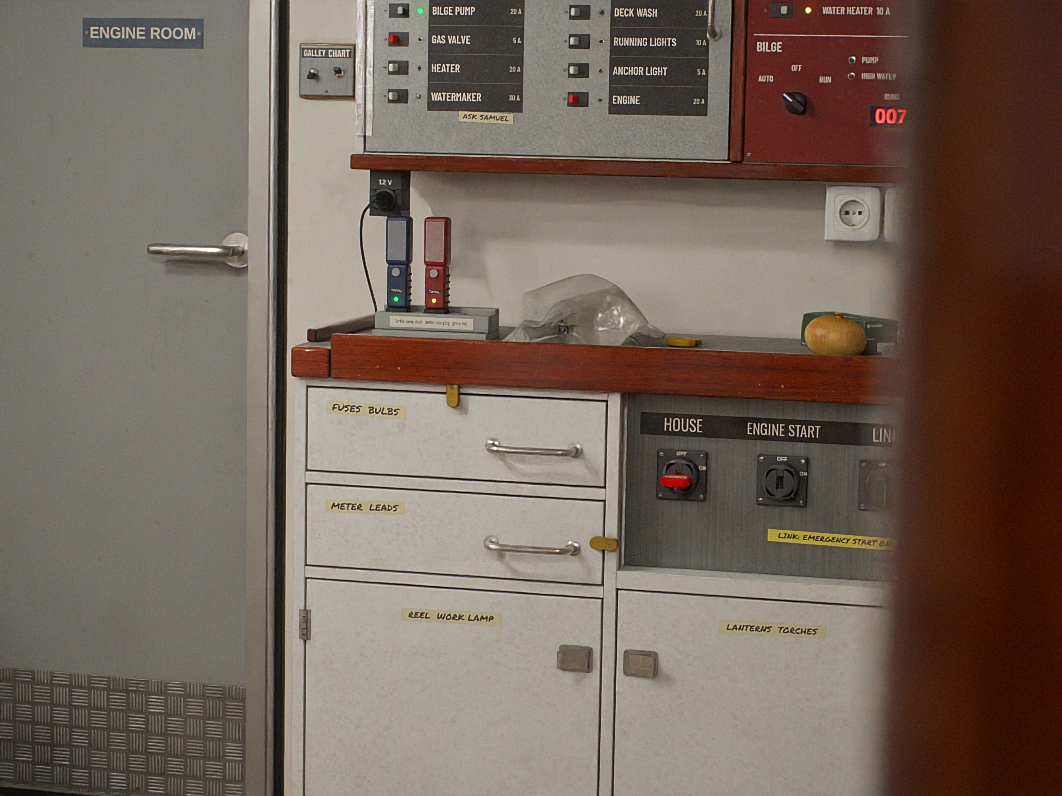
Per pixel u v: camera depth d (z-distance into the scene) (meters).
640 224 3.857
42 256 4.233
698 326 3.852
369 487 3.567
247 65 4.102
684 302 3.853
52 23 4.182
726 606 3.445
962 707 0.162
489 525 3.519
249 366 4.052
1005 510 0.159
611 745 3.509
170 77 4.139
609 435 3.460
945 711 0.162
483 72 3.715
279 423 4.064
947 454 0.160
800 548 3.459
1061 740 0.160
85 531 4.269
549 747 3.533
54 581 4.294
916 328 0.162
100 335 4.222
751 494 3.468
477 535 3.525
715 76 3.628
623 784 3.511
